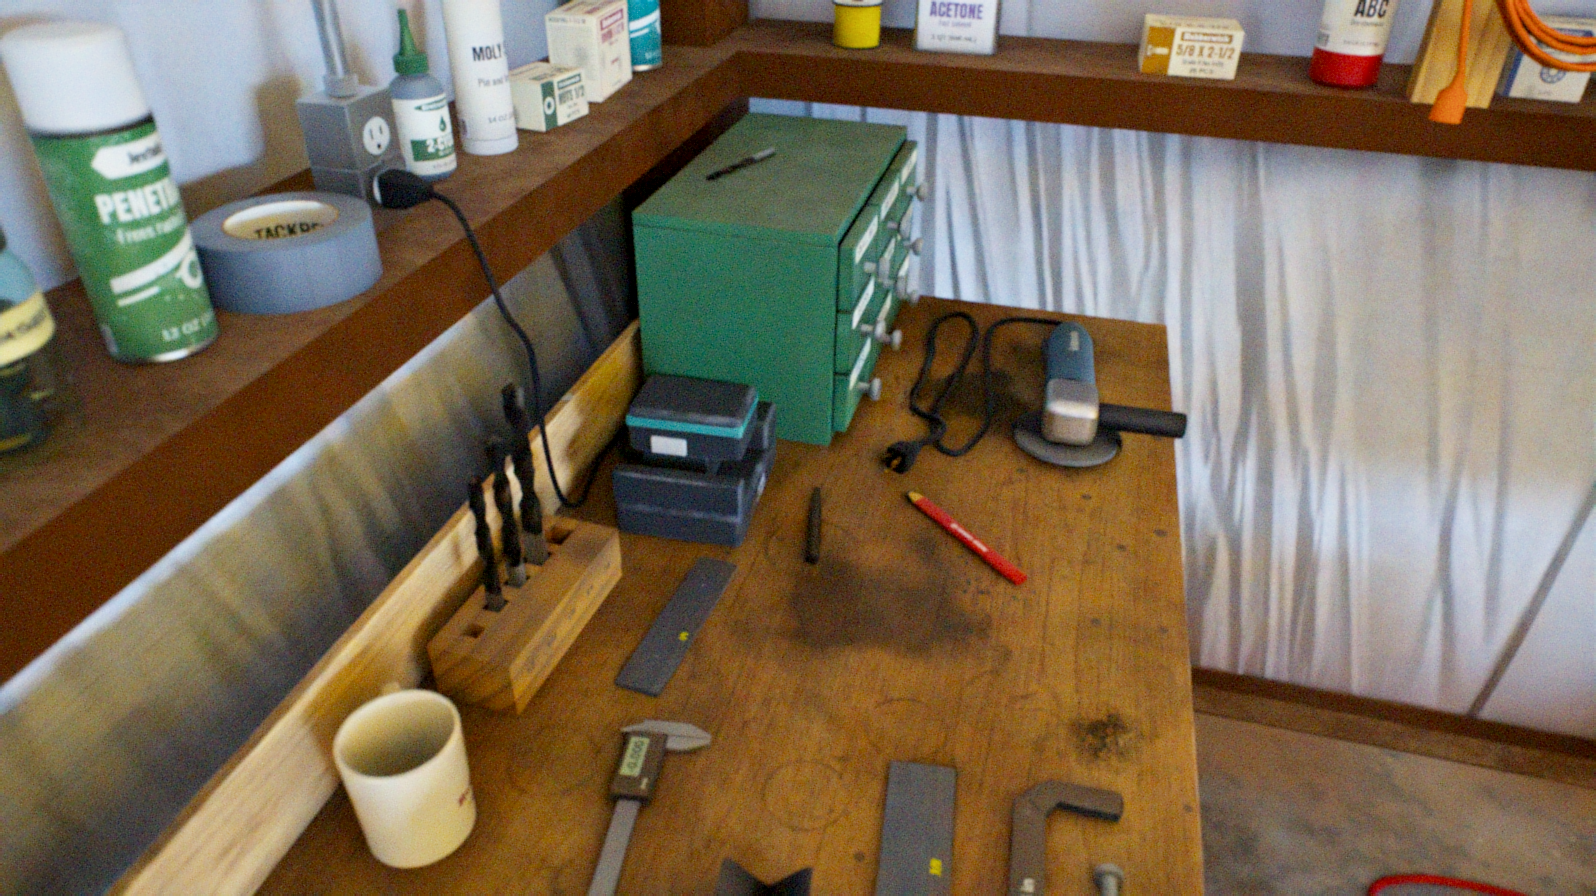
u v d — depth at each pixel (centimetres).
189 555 90.3
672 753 82.1
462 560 91.7
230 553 94.6
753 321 114.2
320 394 72.7
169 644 89.4
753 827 76.4
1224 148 158.5
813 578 100.3
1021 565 102.5
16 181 71.7
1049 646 92.9
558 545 95.2
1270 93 133.6
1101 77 138.0
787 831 76.2
